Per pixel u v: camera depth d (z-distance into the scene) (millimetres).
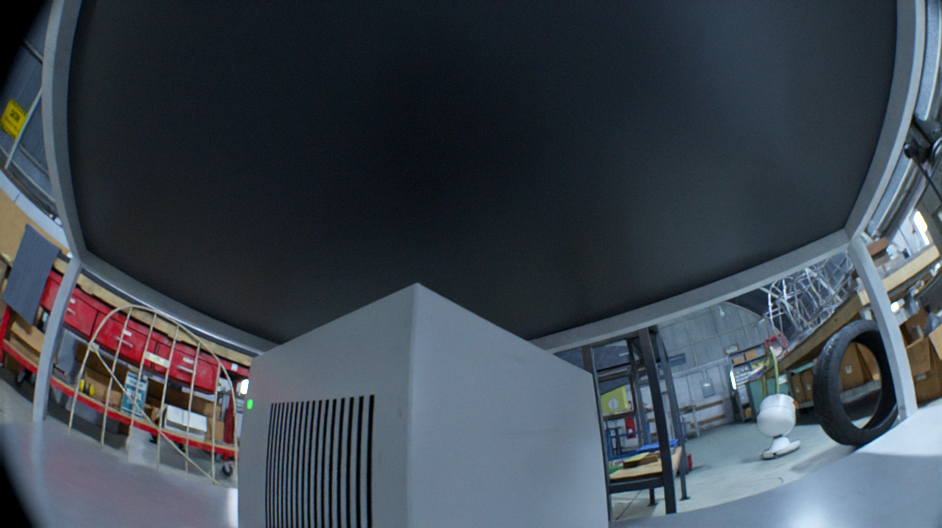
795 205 425
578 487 251
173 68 182
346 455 146
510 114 316
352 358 177
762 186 393
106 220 329
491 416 184
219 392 2568
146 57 151
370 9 204
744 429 4228
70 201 229
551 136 341
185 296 621
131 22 102
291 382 217
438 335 170
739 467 1528
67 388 518
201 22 156
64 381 528
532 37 241
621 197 429
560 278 617
